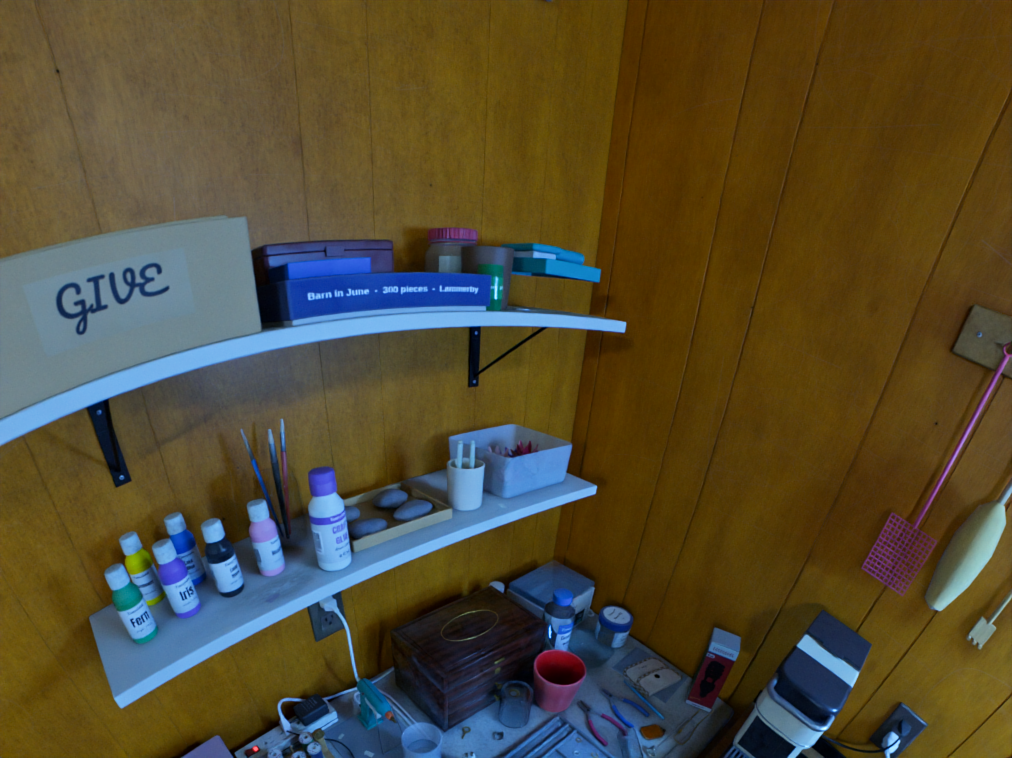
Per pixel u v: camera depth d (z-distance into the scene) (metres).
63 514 0.430
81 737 0.634
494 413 0.777
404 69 0.253
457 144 0.357
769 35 0.207
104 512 0.468
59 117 0.153
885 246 0.309
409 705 0.988
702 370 0.645
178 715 0.756
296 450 0.599
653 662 1.083
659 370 0.703
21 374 0.209
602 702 1.009
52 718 0.577
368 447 0.673
